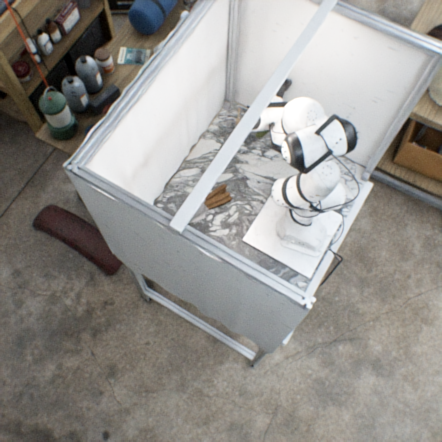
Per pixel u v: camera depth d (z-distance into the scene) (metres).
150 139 1.746
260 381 2.584
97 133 1.358
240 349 2.440
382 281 2.789
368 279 2.793
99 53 2.330
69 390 2.565
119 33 2.516
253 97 2.213
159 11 2.409
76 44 2.986
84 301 2.742
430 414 2.527
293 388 2.571
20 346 2.649
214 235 2.062
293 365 2.614
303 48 1.450
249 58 2.014
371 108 1.862
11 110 3.062
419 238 2.887
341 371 2.604
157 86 1.589
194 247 1.245
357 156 2.153
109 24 3.124
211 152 2.213
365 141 2.039
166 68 1.573
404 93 1.718
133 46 2.485
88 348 2.646
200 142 2.232
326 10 1.504
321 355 2.634
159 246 1.440
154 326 2.690
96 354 2.634
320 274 2.002
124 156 1.627
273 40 1.847
